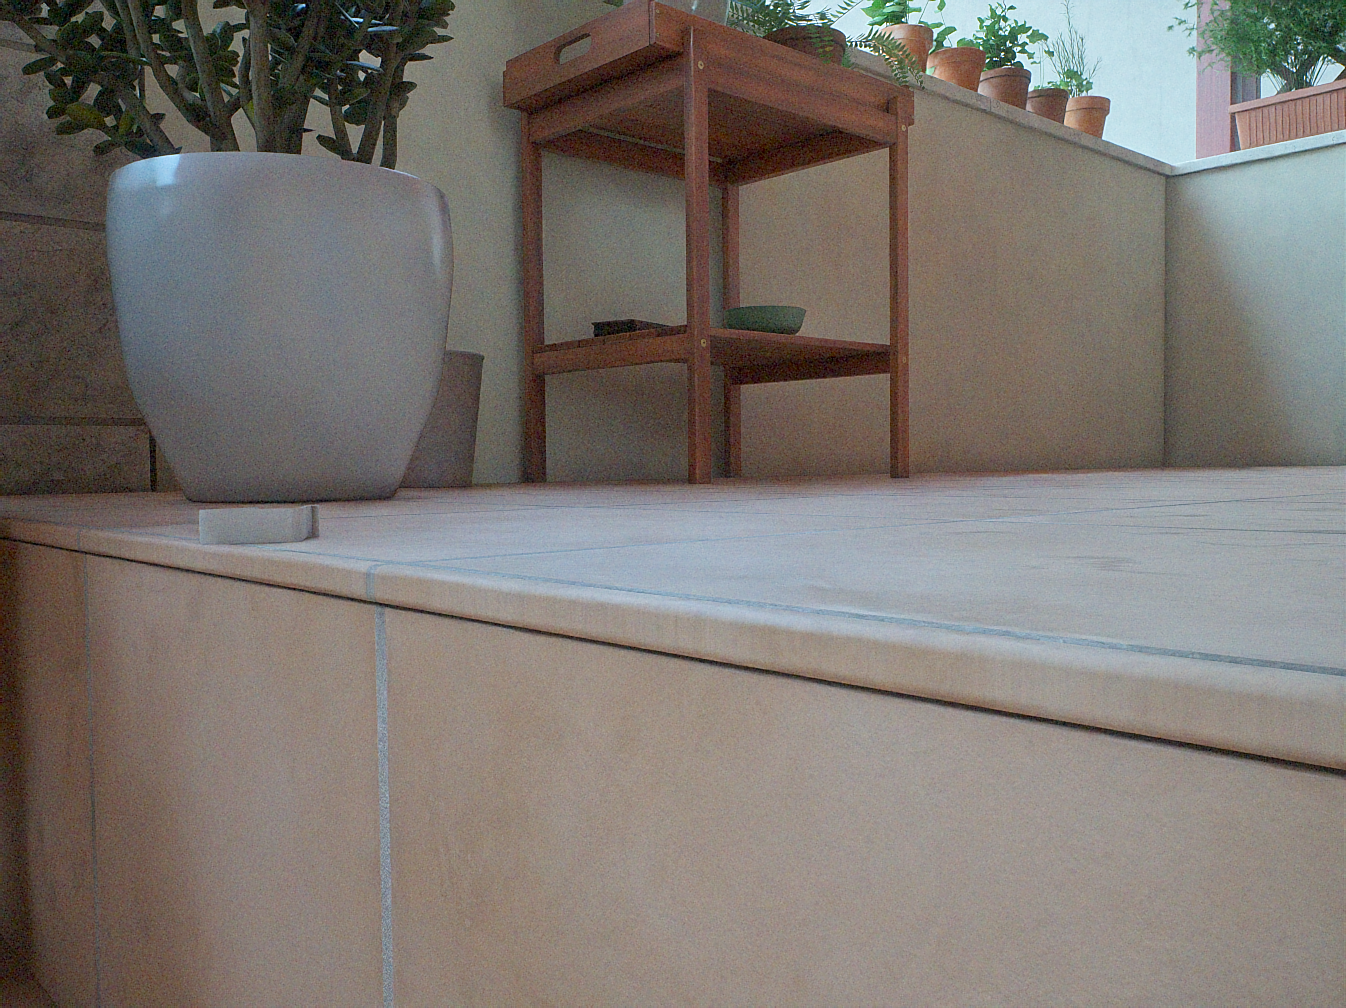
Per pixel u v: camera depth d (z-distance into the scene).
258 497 0.988
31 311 1.428
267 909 0.436
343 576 0.372
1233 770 0.168
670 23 1.593
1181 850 0.174
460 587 0.319
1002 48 3.119
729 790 0.246
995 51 3.059
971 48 2.887
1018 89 3.048
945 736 0.205
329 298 0.950
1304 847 0.161
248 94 1.095
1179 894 0.174
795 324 1.864
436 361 1.062
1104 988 0.184
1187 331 3.513
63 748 0.643
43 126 1.426
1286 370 3.307
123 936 0.572
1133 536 0.450
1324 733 0.156
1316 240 3.236
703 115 1.608
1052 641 0.198
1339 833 0.157
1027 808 0.193
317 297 0.945
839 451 2.507
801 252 2.409
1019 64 3.117
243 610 0.443
